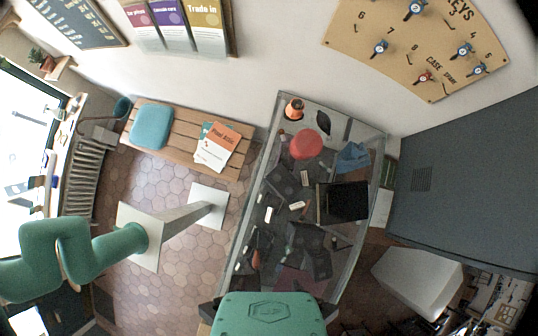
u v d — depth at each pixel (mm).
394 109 464
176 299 1349
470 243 188
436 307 567
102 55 567
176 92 927
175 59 576
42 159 744
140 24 343
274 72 533
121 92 1147
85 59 601
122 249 368
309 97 616
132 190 1464
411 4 128
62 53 495
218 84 721
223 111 1055
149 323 1276
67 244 198
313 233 457
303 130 499
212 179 1504
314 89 555
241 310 121
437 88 267
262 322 103
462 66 163
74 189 1084
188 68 632
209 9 294
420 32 175
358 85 443
